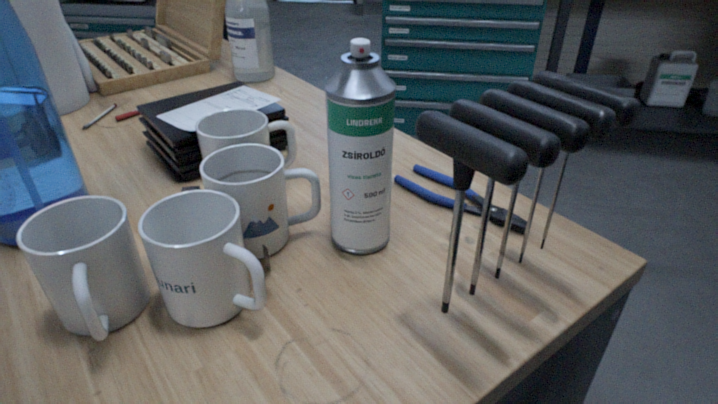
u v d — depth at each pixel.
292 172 0.494
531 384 0.456
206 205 0.448
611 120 0.344
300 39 4.363
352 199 0.475
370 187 0.468
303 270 0.495
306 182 0.635
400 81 2.389
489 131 0.337
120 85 0.893
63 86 0.801
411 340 0.420
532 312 0.446
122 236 0.403
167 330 0.430
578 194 2.247
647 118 2.462
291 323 0.436
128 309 0.428
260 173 0.533
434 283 0.478
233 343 0.418
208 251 0.387
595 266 0.498
